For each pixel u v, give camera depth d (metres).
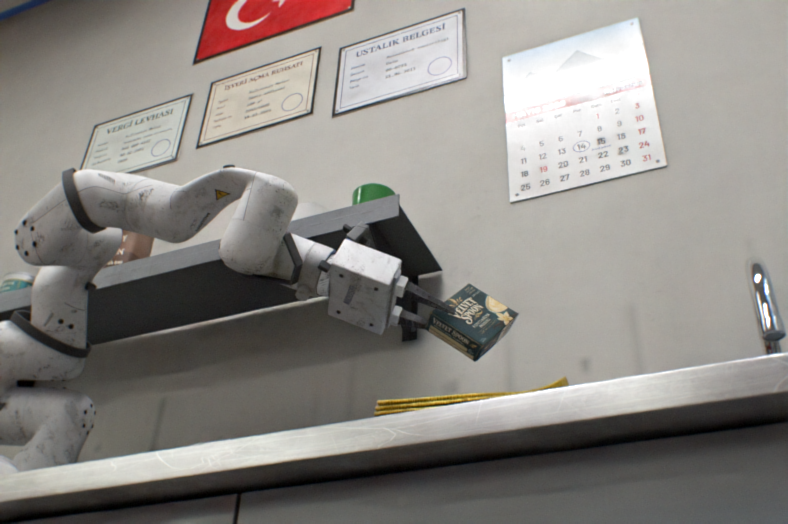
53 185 2.286
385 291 1.193
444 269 1.580
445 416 0.698
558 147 1.629
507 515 0.673
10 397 1.392
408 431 0.705
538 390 0.713
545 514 0.661
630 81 1.648
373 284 1.192
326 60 2.097
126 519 0.825
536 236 1.536
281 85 2.110
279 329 1.664
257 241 1.166
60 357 1.380
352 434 0.725
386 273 1.190
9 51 2.860
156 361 1.754
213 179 1.235
